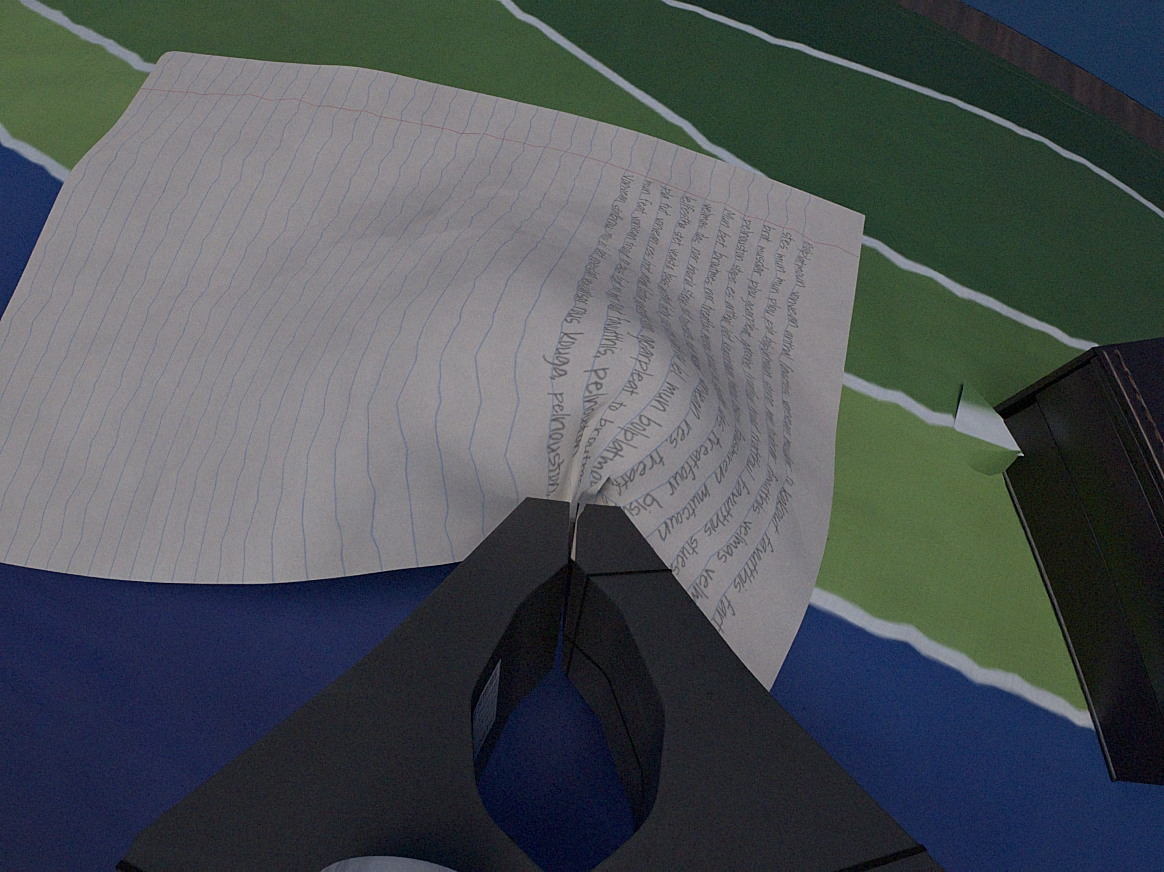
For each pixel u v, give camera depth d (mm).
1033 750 171
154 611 154
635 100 249
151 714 145
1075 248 256
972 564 191
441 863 56
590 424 132
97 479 157
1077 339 235
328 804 59
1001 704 174
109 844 132
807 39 284
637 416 127
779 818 64
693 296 204
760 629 139
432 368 126
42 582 152
